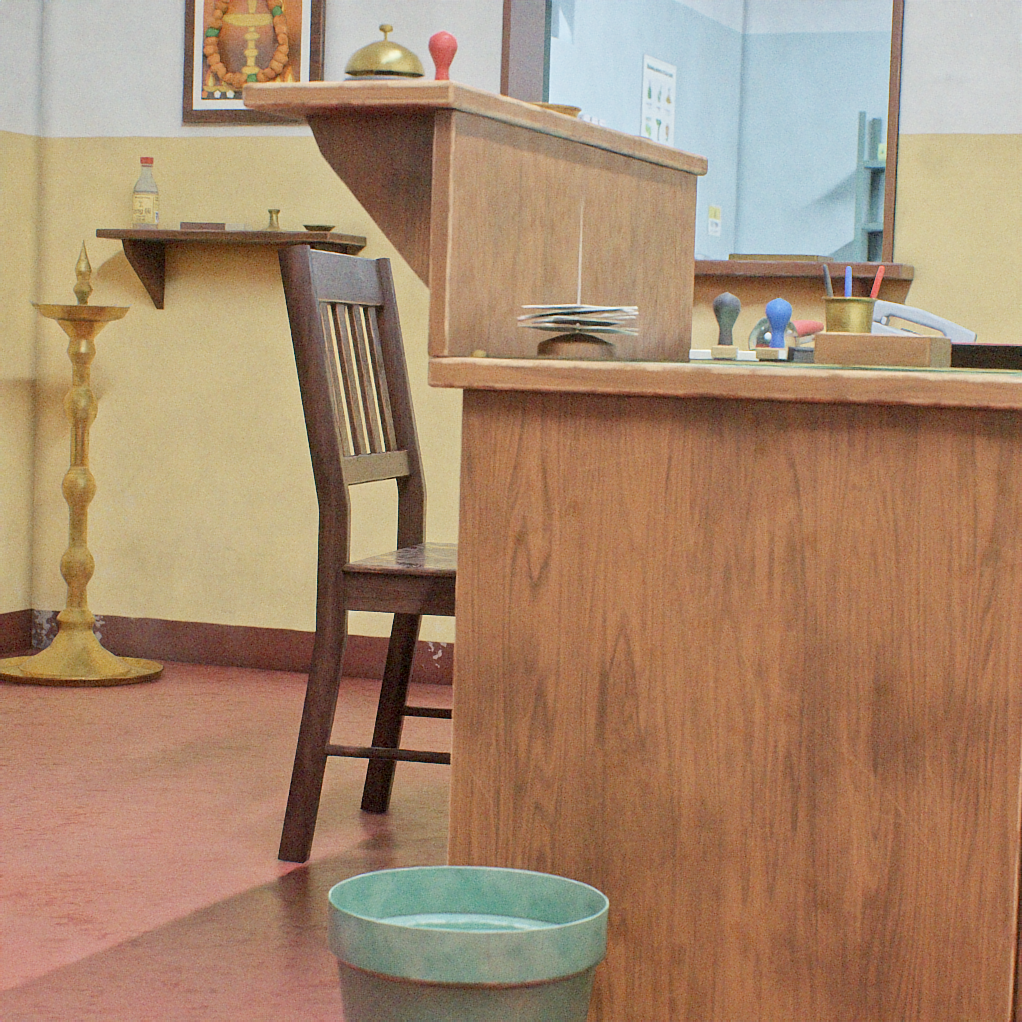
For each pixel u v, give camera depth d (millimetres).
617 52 9620
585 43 9267
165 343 5669
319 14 5449
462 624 2342
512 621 2322
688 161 2969
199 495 5656
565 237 2599
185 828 3756
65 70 5731
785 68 11194
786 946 2237
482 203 2374
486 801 2342
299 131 5509
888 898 2198
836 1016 2222
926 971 2189
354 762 4401
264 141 5544
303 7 5463
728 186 11175
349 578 3493
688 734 2262
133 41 5658
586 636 2295
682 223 2987
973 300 4956
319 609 3501
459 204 2320
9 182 5651
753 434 2223
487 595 2330
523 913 2240
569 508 2294
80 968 2903
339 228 5484
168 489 5686
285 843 3536
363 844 3679
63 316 5284
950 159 4959
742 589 2234
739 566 2234
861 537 2190
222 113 5555
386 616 5492
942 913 2180
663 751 2272
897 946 2197
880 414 2177
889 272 4888
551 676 2310
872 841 2201
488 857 2345
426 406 5427
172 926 3125
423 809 3973
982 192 4938
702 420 2240
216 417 5628
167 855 3555
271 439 5578
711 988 2266
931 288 4988
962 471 2152
